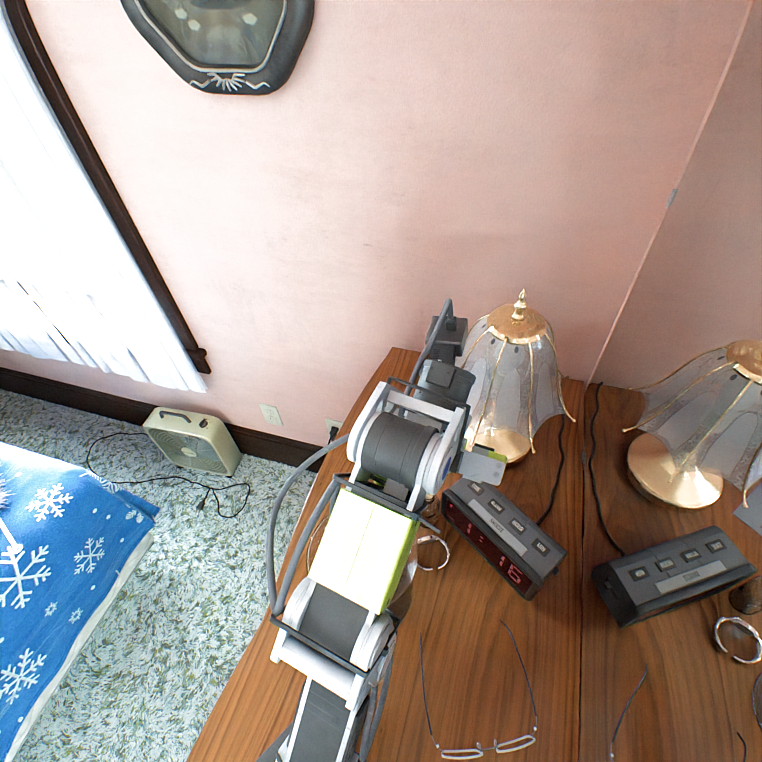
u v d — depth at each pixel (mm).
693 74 557
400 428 348
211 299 1187
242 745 570
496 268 855
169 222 1024
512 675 608
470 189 756
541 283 849
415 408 384
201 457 1789
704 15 512
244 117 781
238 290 1128
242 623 1406
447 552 724
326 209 872
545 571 616
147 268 1138
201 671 1321
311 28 648
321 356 1227
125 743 1209
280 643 339
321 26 642
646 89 583
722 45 527
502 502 690
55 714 1260
